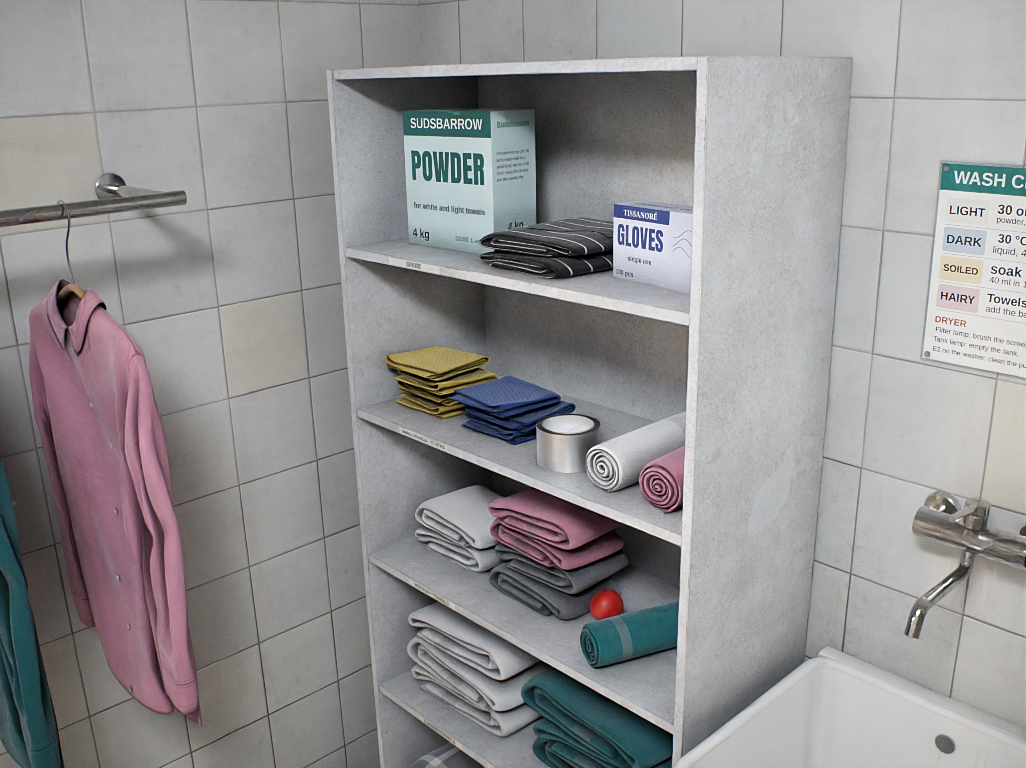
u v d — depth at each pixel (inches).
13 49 63.47
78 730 76.96
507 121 68.67
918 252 57.29
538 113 76.83
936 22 53.39
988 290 54.60
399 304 80.41
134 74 69.43
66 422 64.37
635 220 59.35
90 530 66.30
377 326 79.32
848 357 62.31
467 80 80.37
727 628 61.08
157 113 71.22
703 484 55.52
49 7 64.44
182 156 73.27
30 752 54.53
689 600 57.16
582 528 69.82
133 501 58.72
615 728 69.23
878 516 63.27
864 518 64.08
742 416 56.92
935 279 56.75
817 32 58.73
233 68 74.57
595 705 72.02
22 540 70.81
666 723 61.06
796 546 65.29
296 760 93.52
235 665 86.33
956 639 61.03
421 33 85.63
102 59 67.64
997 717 60.05
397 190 77.85
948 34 53.07
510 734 80.71
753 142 51.93
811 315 60.12
